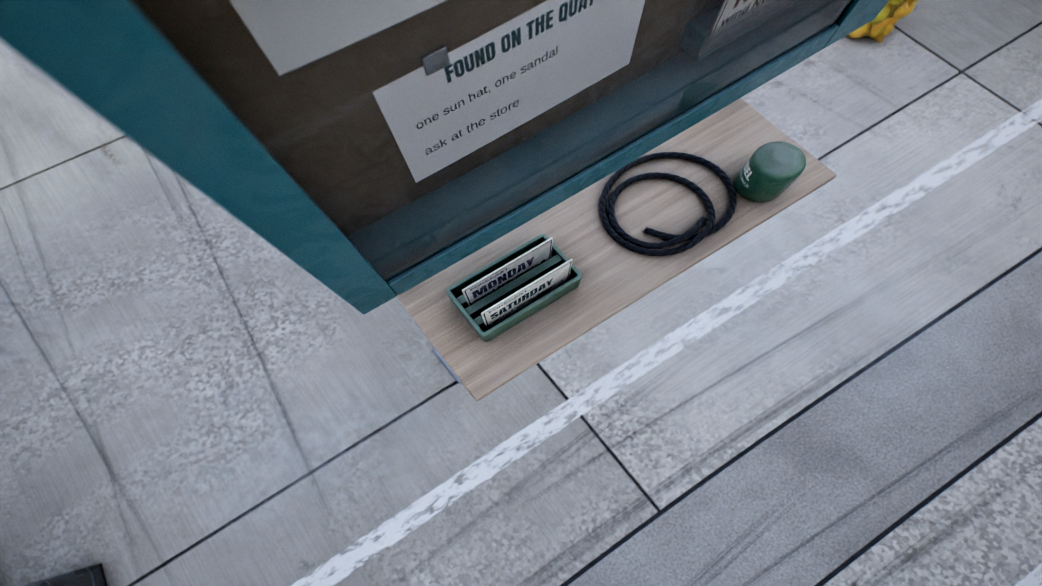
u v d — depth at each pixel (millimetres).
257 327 1627
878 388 1521
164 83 233
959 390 1516
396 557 1389
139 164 1848
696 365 1555
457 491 1440
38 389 1573
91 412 1545
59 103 1945
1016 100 1863
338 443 1495
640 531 1398
